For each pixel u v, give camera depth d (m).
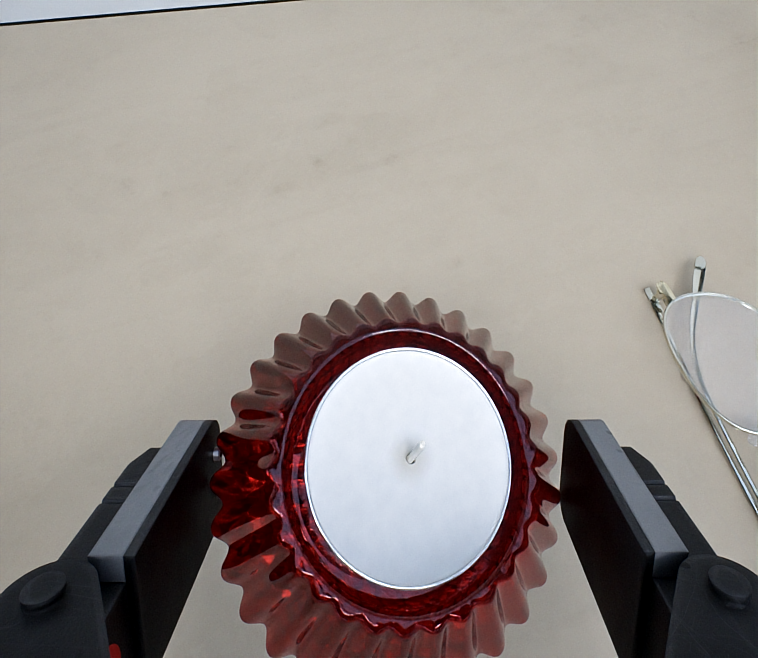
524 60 0.275
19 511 0.178
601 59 0.274
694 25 0.285
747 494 0.173
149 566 0.082
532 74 0.270
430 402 0.103
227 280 0.218
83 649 0.063
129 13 0.418
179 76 0.276
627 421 0.187
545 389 0.193
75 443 0.188
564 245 0.221
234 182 0.242
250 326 0.208
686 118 0.253
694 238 0.221
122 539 0.080
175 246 0.226
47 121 0.263
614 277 0.214
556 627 0.158
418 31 0.288
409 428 0.100
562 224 0.226
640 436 0.184
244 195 0.238
